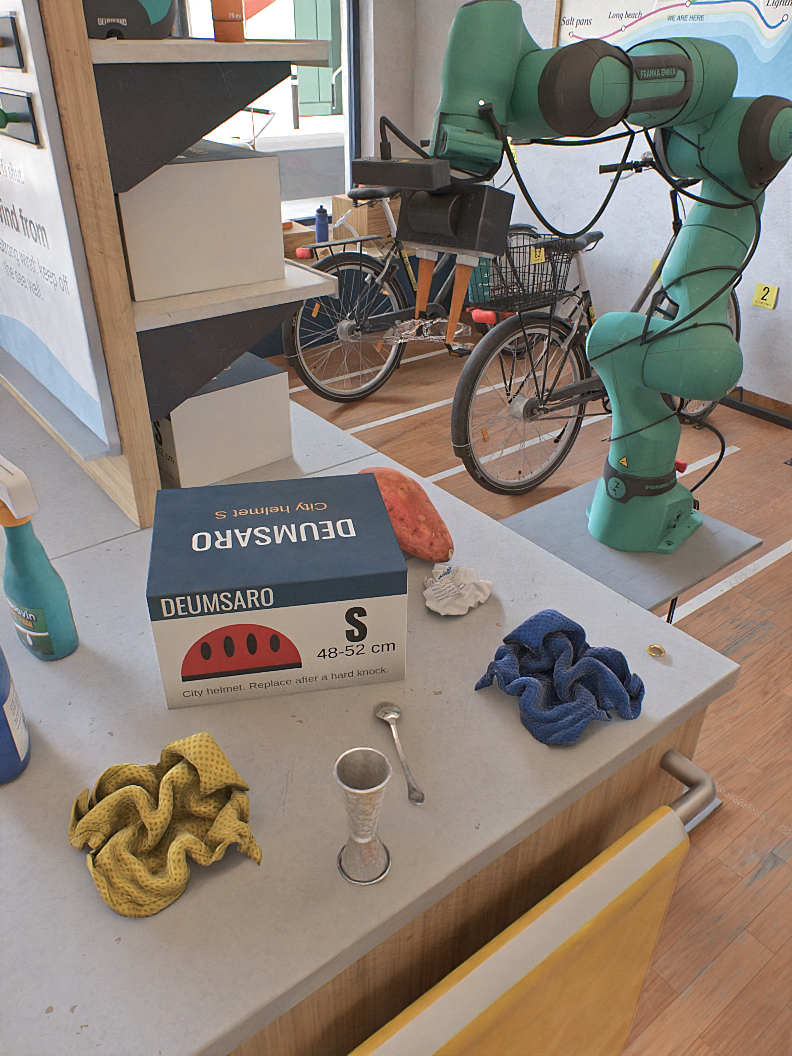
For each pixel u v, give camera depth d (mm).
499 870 751
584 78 896
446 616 963
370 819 630
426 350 4400
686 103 1081
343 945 616
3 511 810
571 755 779
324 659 829
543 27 4012
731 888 1638
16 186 1032
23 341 1270
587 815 826
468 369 2677
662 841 789
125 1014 571
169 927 627
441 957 754
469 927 764
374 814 629
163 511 874
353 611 803
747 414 3688
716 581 2559
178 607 760
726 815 1791
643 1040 1389
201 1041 556
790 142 1144
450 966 775
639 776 870
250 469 1278
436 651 909
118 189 944
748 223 1237
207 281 1097
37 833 699
